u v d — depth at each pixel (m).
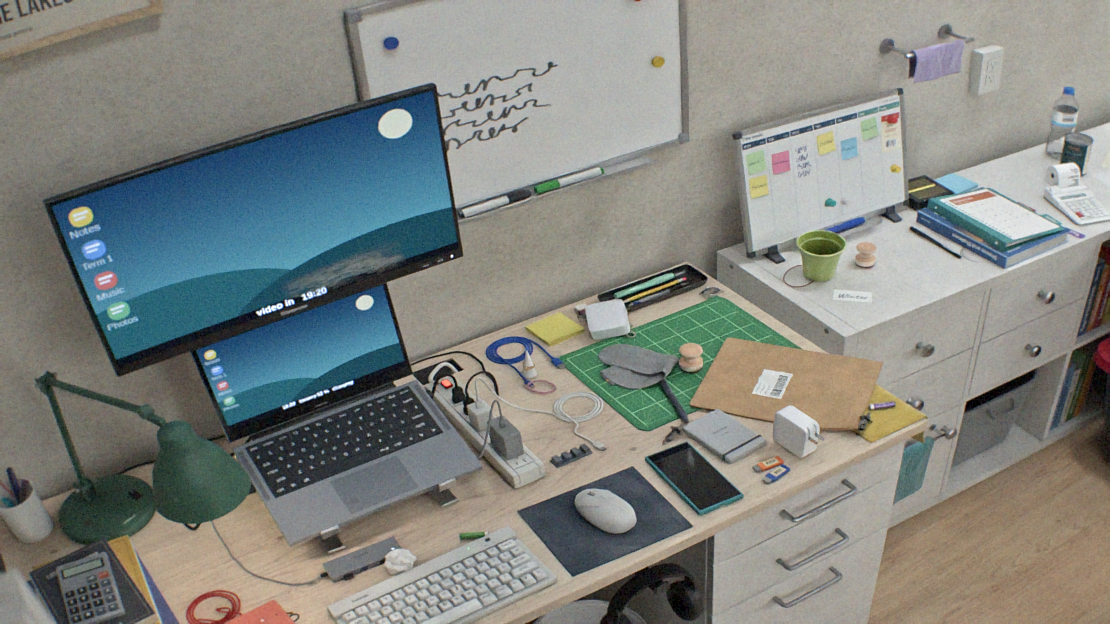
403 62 1.706
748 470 1.775
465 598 1.554
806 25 2.126
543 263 2.126
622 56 1.925
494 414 1.917
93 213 1.337
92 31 1.400
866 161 2.299
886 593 2.434
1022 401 2.675
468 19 1.721
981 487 2.693
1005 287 2.243
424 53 1.716
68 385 1.467
